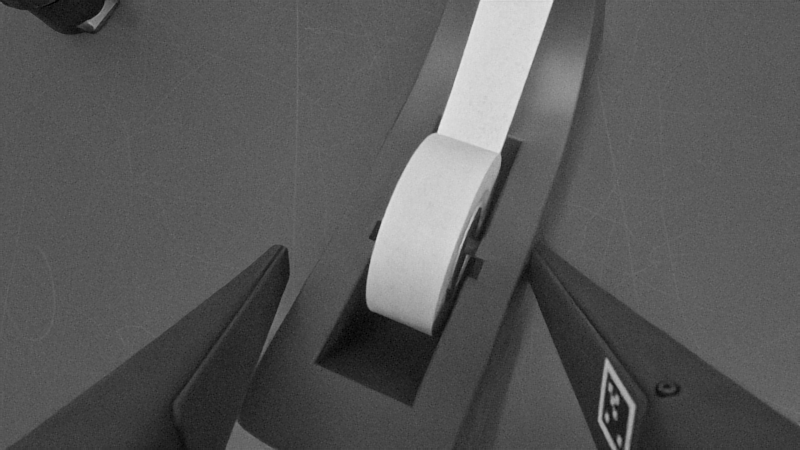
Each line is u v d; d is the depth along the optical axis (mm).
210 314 114
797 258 180
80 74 239
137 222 218
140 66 235
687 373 89
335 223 206
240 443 191
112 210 221
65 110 236
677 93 199
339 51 223
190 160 221
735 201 187
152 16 241
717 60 200
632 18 209
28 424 204
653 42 205
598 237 191
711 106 196
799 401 170
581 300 120
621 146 197
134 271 213
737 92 196
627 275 186
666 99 199
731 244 184
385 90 216
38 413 204
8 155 234
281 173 214
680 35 204
